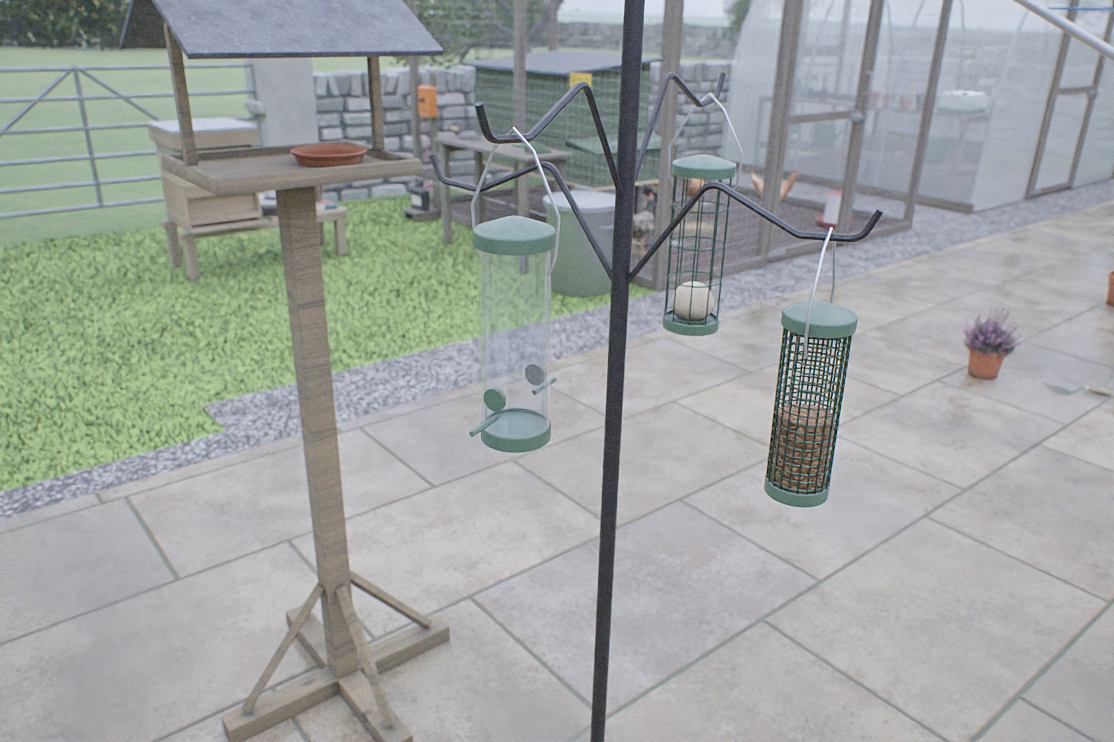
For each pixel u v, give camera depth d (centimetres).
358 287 528.0
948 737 204.9
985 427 362.3
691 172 110.2
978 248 649.8
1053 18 188.4
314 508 194.9
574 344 444.6
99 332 446.3
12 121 617.0
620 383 103.0
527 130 657.0
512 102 663.3
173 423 347.4
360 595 250.1
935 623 243.6
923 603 251.9
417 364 415.1
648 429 354.2
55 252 588.6
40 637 230.8
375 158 176.8
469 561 266.6
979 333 406.2
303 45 141.9
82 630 233.7
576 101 619.1
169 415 357.5
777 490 93.4
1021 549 278.8
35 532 276.5
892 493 310.2
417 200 695.1
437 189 696.9
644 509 296.8
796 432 89.8
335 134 754.3
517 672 222.2
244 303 495.4
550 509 295.6
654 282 531.4
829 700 215.2
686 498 304.1
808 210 768.0
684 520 290.8
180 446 333.1
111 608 242.5
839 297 528.0
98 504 293.3
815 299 523.3
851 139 614.6
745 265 577.5
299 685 209.6
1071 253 641.3
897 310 506.6
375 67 169.7
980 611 249.0
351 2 156.7
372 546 273.1
